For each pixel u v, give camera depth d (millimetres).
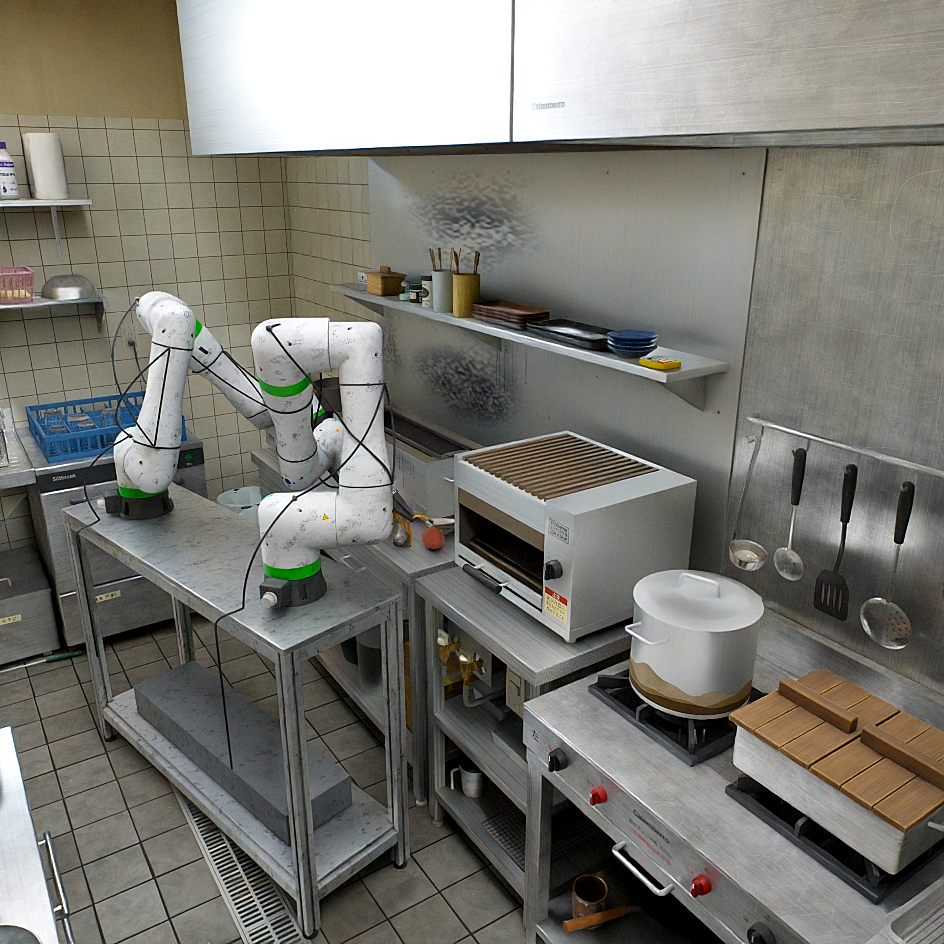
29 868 1213
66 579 3137
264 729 2458
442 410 2977
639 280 2055
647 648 1633
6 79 3088
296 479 2180
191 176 3538
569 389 2360
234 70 2298
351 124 1793
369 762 2696
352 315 3459
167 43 3347
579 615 1836
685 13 1022
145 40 3301
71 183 3302
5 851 1243
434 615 2190
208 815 2322
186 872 2275
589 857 2145
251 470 4070
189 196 3557
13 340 3343
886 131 1358
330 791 2230
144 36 3296
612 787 1538
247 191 3684
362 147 1771
